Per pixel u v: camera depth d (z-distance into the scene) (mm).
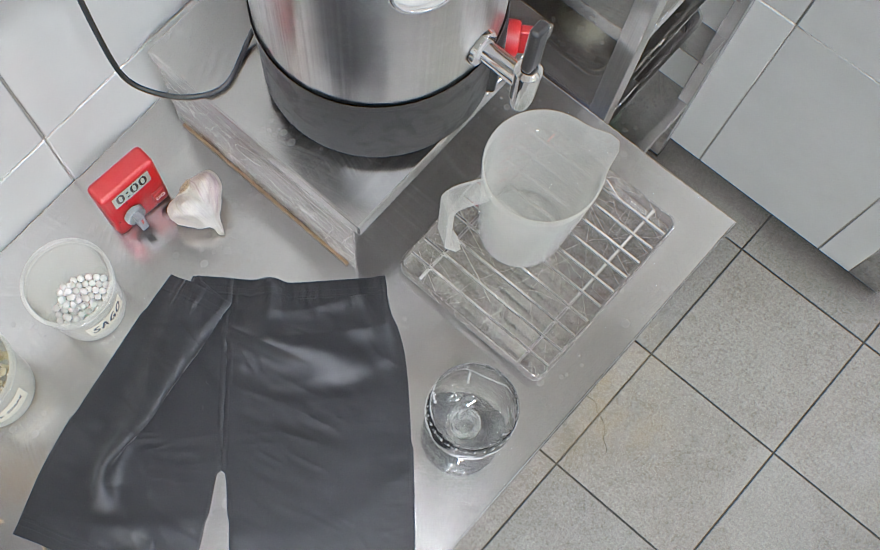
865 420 1757
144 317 992
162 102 1055
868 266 1771
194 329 976
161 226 1019
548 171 941
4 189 959
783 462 1745
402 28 681
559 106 1034
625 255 986
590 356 965
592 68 1152
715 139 1809
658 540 1719
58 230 1022
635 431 1769
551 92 1039
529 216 982
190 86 919
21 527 936
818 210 1752
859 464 1738
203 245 1011
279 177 938
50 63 881
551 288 980
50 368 985
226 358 977
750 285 1829
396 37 691
